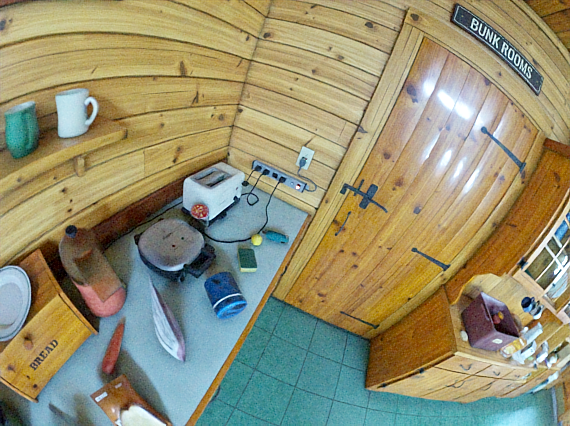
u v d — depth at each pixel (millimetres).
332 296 1471
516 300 900
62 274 411
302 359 1316
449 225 935
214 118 938
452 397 958
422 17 535
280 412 950
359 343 1542
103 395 227
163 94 581
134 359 374
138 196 705
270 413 930
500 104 563
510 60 423
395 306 1317
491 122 626
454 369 767
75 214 442
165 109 630
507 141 619
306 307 1634
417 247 1065
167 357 422
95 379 271
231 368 1117
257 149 1159
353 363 1372
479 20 404
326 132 988
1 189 121
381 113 835
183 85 640
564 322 441
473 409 939
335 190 1093
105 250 580
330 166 1063
